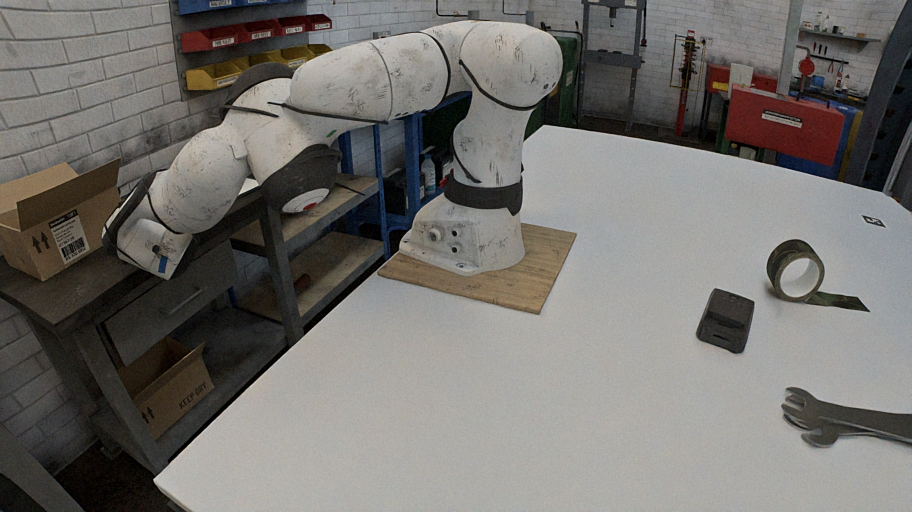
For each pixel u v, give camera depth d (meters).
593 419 0.523
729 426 0.498
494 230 0.764
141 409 1.173
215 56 1.640
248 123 0.568
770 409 0.513
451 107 3.212
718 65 4.712
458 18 3.658
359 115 0.562
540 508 0.423
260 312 1.969
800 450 0.451
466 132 0.698
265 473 0.448
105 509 1.177
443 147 3.121
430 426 0.516
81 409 1.255
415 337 0.653
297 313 1.674
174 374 1.263
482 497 0.436
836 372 0.558
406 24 2.950
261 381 0.568
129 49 1.283
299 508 0.415
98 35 1.166
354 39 2.484
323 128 0.559
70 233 0.965
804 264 0.831
